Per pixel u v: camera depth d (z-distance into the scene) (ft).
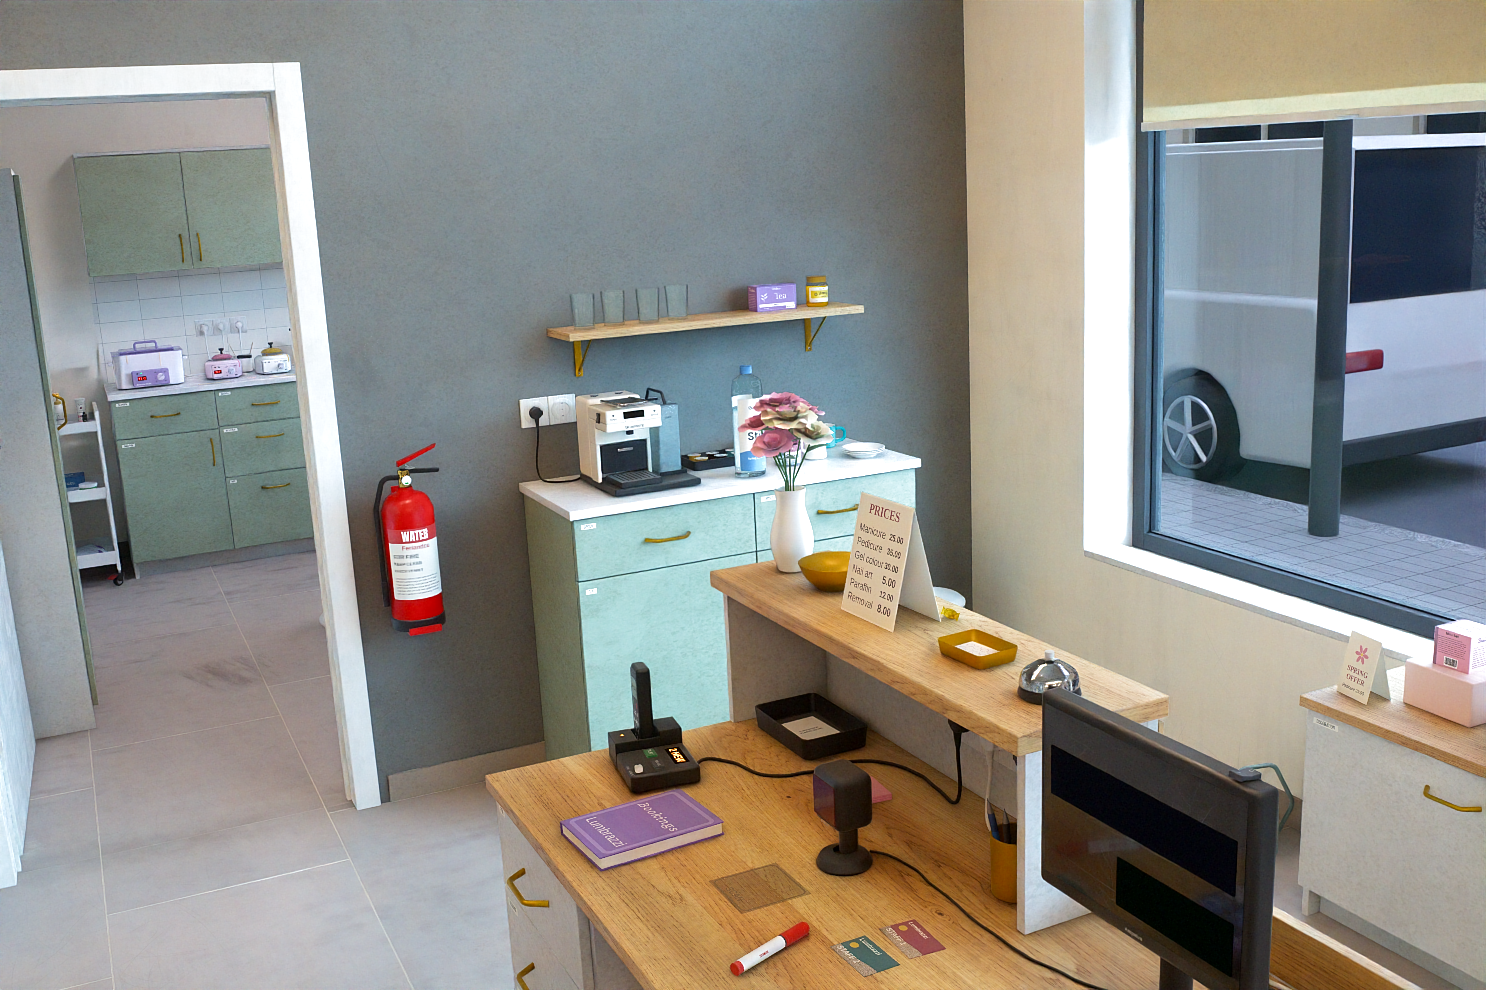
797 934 6.110
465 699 13.839
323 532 12.924
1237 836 4.641
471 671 13.815
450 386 13.221
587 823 7.206
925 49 14.780
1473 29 10.231
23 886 12.232
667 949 6.118
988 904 6.356
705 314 14.106
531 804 7.627
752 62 13.959
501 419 13.494
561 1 13.022
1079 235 13.744
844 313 14.168
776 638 8.656
